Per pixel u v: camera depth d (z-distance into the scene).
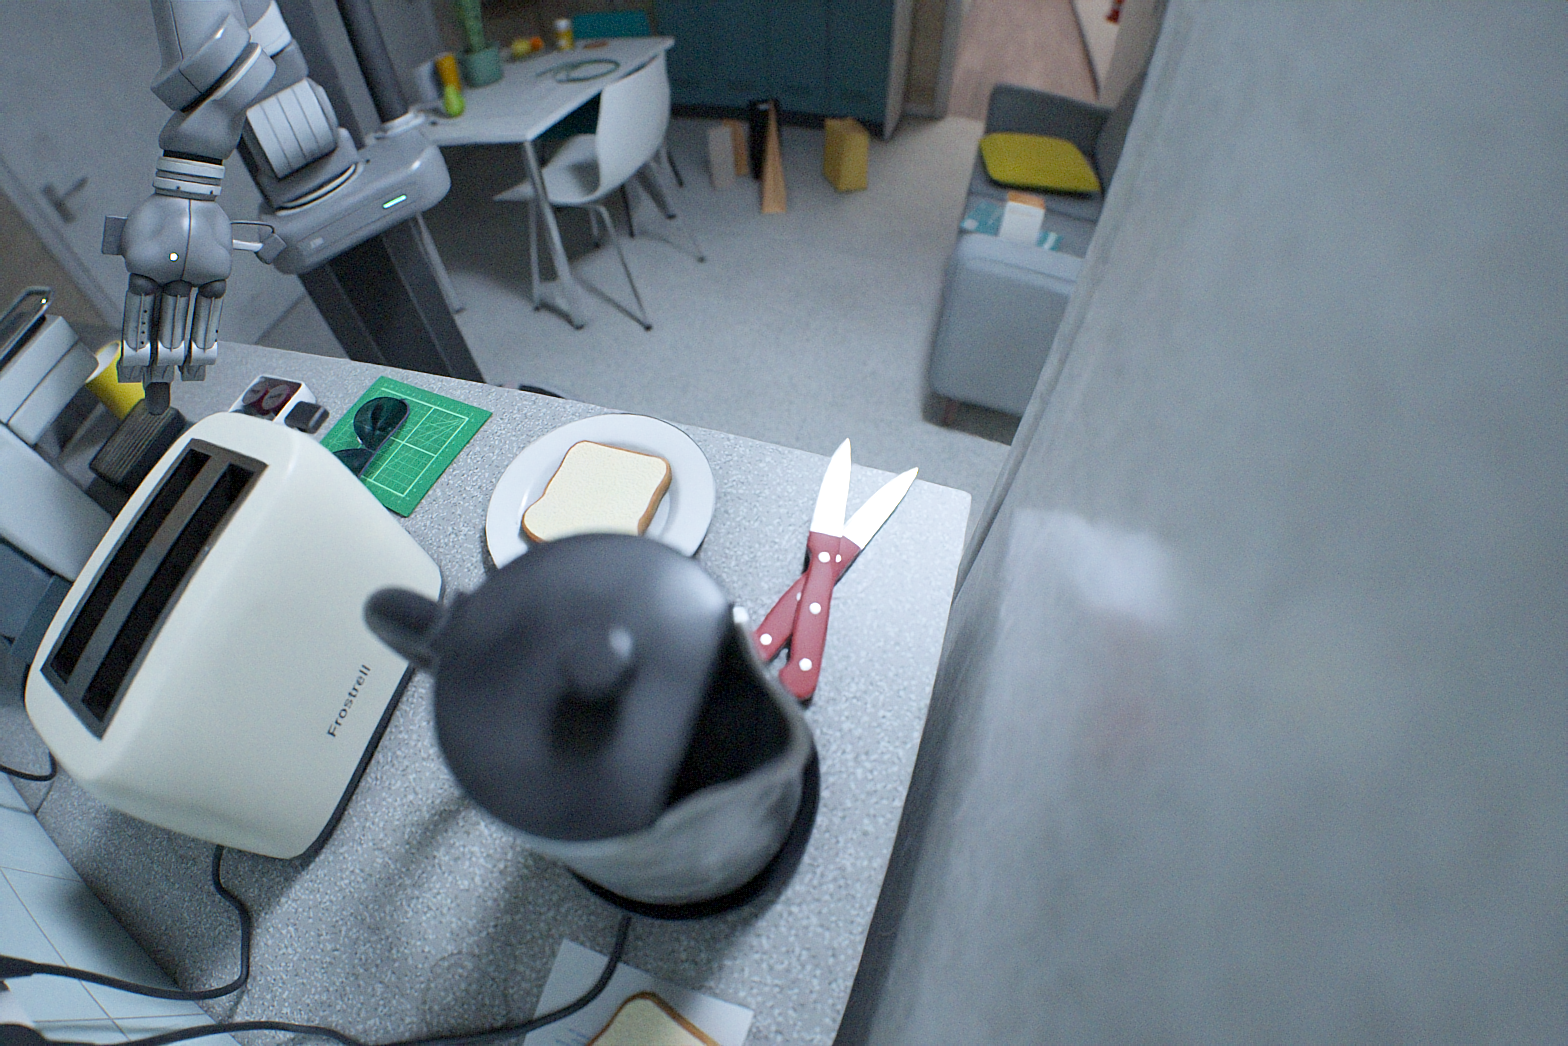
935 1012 0.215
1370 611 0.069
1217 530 0.125
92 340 0.746
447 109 1.418
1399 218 0.067
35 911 0.236
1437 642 0.054
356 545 0.349
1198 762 0.107
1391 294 0.071
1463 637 0.050
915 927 0.311
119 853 0.337
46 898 0.258
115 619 0.244
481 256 2.298
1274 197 0.112
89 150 1.129
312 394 0.584
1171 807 0.112
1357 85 0.075
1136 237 0.228
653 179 2.570
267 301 2.102
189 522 0.279
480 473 0.529
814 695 0.424
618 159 1.538
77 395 0.753
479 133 1.362
